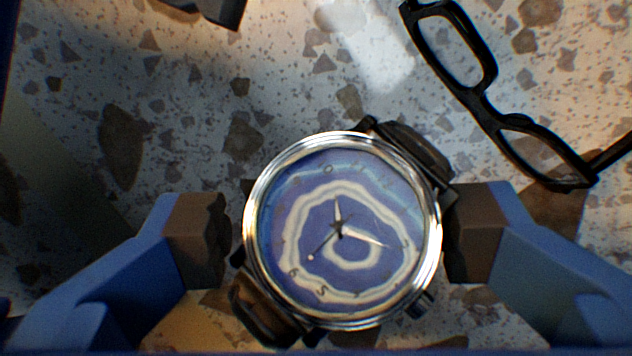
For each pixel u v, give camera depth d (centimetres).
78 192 23.7
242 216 23.8
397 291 7.8
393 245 7.9
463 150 22.5
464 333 25.2
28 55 22.0
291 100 22.1
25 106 22.6
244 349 25.9
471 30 16.8
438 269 24.2
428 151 8.8
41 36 21.7
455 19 16.8
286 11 21.1
